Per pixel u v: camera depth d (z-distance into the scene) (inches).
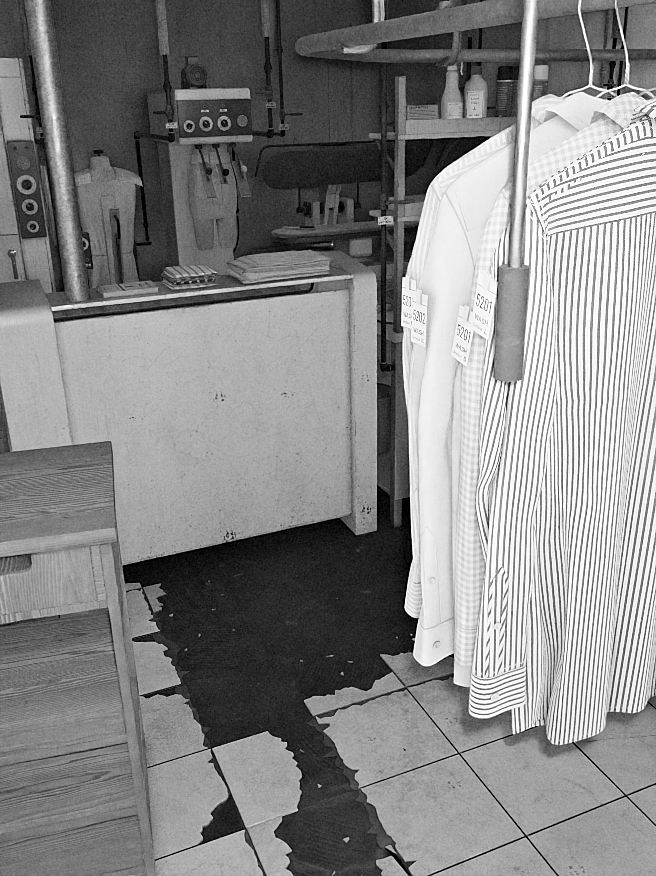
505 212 34.46
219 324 123.19
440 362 38.41
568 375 36.55
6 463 81.17
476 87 132.47
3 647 87.23
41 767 83.19
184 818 89.62
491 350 33.59
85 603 70.22
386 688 108.52
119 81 217.19
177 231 214.63
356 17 235.64
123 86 217.96
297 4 228.19
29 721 76.68
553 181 32.06
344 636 119.59
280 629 121.31
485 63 255.70
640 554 41.61
